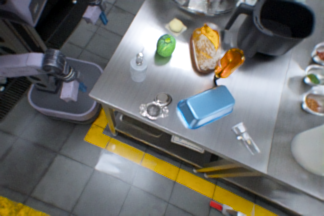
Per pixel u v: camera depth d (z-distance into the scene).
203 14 1.068
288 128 0.908
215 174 1.366
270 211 1.545
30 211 1.371
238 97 0.937
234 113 0.904
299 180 0.831
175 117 0.864
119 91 0.877
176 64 0.963
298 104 0.958
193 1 1.000
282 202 1.362
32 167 1.460
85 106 1.394
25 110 1.596
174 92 0.908
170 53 0.930
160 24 1.039
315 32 1.126
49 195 1.411
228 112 0.897
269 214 1.537
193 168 1.570
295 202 1.373
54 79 0.841
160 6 1.080
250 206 1.539
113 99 0.860
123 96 0.871
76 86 0.839
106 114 1.125
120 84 0.890
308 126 0.922
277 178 0.822
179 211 1.465
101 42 1.906
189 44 1.015
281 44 0.941
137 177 1.511
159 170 1.548
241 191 1.568
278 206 1.565
